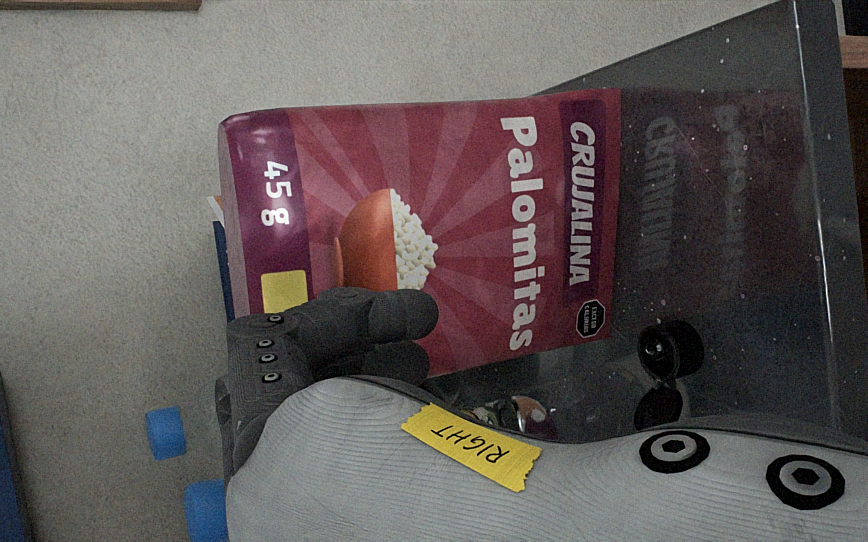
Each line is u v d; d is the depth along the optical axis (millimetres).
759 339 345
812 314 320
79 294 609
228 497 123
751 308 346
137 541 629
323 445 112
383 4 743
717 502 86
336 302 184
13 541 457
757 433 95
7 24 583
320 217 310
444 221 336
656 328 375
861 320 326
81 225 610
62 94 603
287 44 695
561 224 380
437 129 335
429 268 336
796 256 322
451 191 336
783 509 83
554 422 492
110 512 619
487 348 367
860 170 700
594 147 392
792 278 325
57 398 600
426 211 331
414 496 104
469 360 366
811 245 315
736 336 356
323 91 712
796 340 328
